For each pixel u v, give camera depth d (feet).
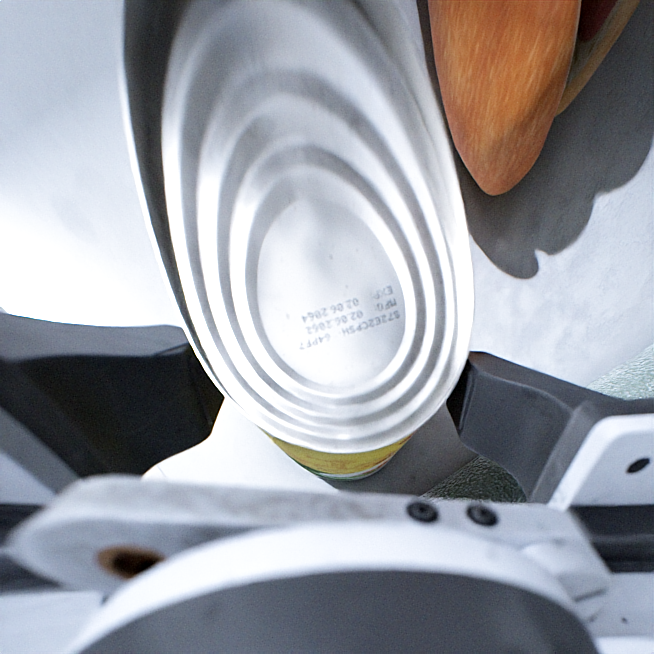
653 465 0.174
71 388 0.233
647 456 0.169
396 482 0.651
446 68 0.539
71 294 0.568
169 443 0.295
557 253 0.635
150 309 0.575
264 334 0.297
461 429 0.352
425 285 0.307
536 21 0.484
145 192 0.278
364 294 0.303
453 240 0.306
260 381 0.300
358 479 0.642
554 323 0.648
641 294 0.660
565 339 0.654
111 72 0.560
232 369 0.297
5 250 0.562
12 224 0.561
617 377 0.575
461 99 0.531
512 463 0.324
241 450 0.612
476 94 0.519
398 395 0.315
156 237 0.279
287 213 0.292
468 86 0.523
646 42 0.623
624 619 0.164
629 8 0.545
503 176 0.544
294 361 0.303
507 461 0.329
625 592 0.176
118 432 0.259
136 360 0.254
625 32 0.618
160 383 0.269
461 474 0.583
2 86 0.555
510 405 0.300
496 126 0.515
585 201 0.632
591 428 0.171
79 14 0.557
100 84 0.559
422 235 0.302
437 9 0.536
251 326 0.294
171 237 0.286
